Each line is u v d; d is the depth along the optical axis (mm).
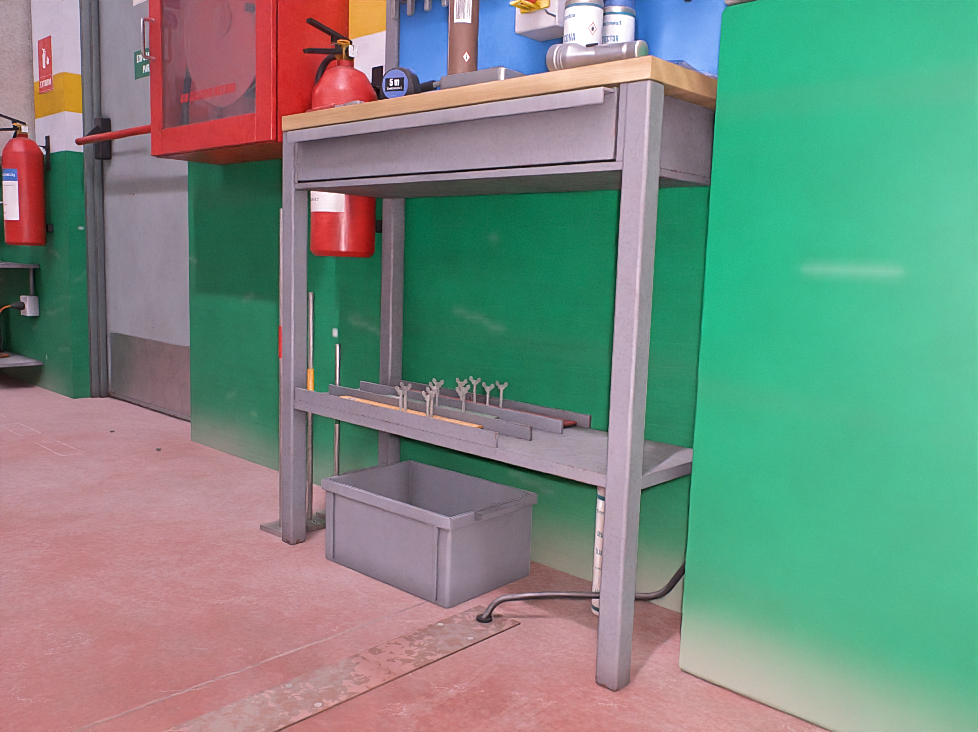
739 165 1161
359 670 1253
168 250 3034
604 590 1218
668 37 1390
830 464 1103
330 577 1621
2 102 3411
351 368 2129
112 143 3295
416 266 1933
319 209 1890
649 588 1552
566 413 1575
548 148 1236
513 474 1768
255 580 1593
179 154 2262
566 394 1655
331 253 1895
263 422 2436
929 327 1009
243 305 2467
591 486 1628
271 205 2328
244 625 1400
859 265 1060
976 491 986
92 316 3425
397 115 1465
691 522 1253
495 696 1199
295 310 1727
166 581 1574
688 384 1466
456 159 1369
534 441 1415
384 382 1948
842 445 1091
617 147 1155
